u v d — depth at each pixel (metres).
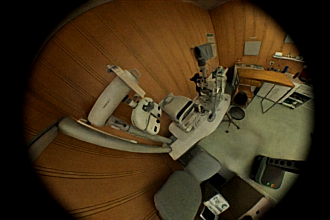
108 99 0.220
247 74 0.493
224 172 0.588
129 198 0.140
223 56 1.017
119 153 0.485
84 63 0.168
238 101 0.696
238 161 0.557
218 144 1.003
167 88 0.806
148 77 0.595
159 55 0.504
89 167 0.152
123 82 0.230
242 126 0.849
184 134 0.833
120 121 0.348
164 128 1.191
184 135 0.824
